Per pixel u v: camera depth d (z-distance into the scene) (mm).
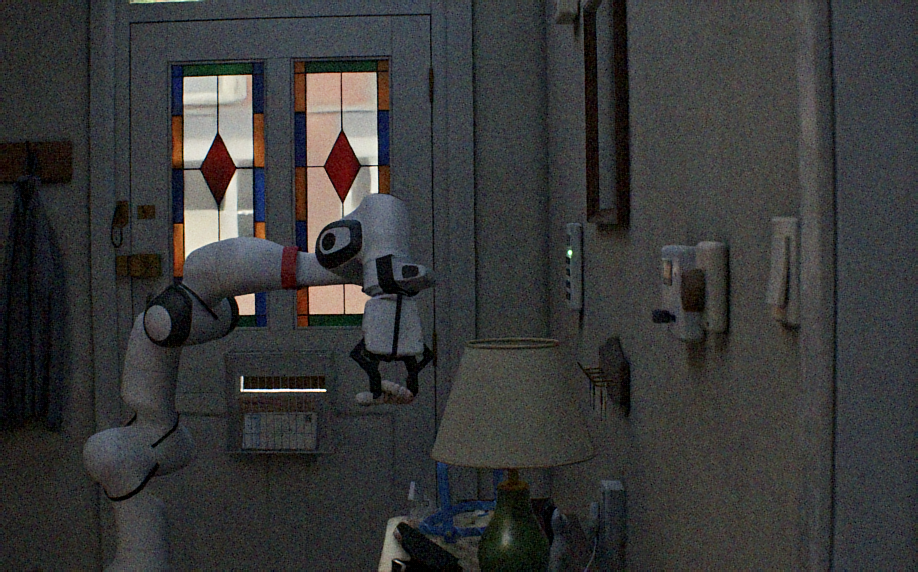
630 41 2181
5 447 4249
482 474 4242
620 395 2256
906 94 991
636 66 2116
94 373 4220
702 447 1579
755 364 1291
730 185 1402
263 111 4230
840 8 989
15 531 4258
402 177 4215
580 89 3074
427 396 4237
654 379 1973
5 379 4149
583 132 3023
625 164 2233
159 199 4222
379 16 4199
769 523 1226
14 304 4108
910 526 1002
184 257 4244
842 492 1001
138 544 2799
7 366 4161
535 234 4216
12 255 4100
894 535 1002
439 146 4209
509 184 4211
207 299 2681
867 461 1000
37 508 4255
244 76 4227
